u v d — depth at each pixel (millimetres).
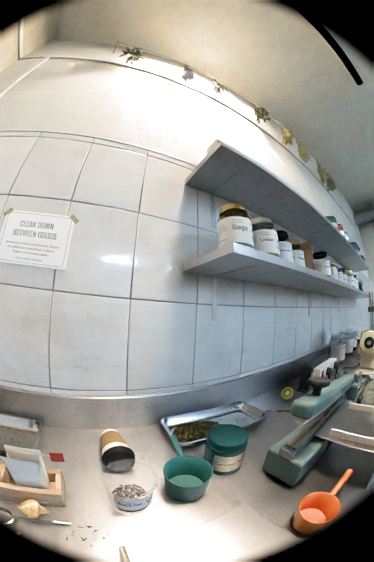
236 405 503
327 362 580
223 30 507
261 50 605
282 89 924
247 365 606
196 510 135
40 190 417
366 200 1958
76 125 481
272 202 645
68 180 454
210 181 580
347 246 896
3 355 322
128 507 126
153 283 513
